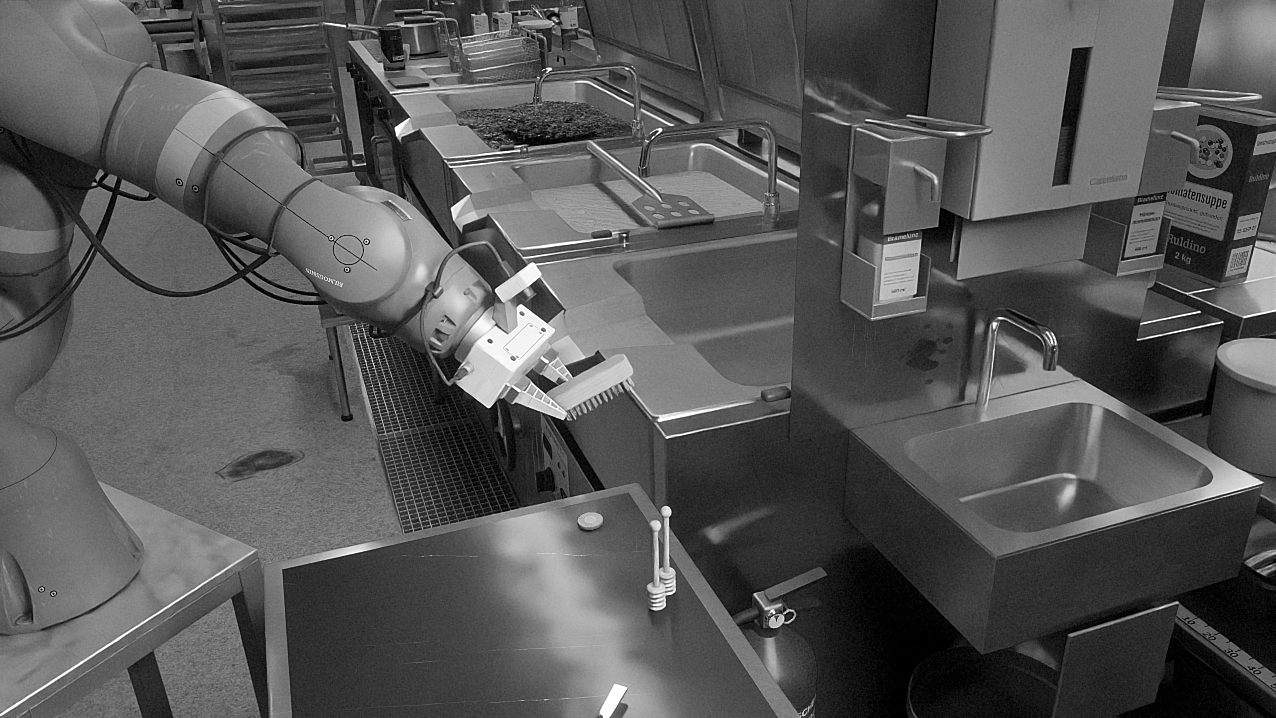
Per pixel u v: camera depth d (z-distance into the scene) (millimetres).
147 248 5071
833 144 1273
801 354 1385
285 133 1017
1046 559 1221
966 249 1327
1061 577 1244
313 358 3800
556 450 2049
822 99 1242
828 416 1446
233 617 2440
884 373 1450
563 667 1024
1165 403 1693
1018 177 1246
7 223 1083
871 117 1276
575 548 1208
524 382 1001
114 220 5538
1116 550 1261
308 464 3090
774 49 2524
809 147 1263
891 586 1638
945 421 1485
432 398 3482
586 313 1810
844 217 1322
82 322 4196
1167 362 1654
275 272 4689
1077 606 1278
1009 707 1743
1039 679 1687
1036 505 1495
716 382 1513
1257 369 1509
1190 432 1653
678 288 2095
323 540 2722
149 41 1097
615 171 2629
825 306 1367
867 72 1249
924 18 1247
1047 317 1517
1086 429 1535
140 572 1400
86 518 1331
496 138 3385
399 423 3340
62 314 1258
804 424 1436
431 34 4698
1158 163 1352
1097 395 1545
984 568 1214
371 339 3971
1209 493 1293
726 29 2756
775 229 2176
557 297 1848
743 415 1416
